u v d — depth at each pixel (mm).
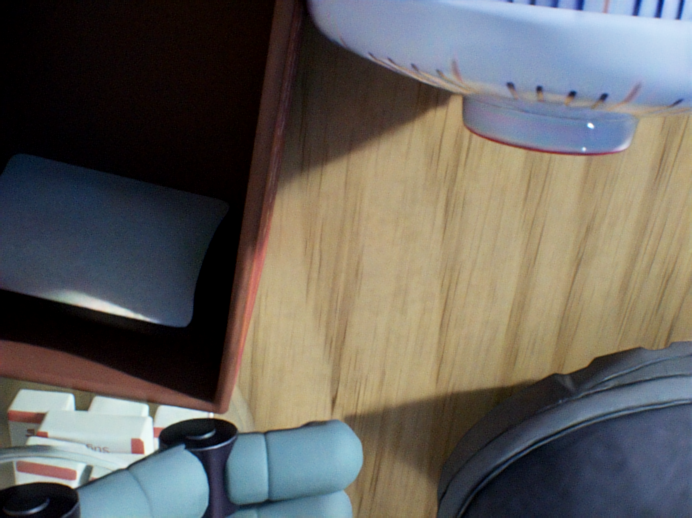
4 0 218
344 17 144
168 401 193
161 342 209
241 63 224
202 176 239
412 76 149
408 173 241
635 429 225
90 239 202
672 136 234
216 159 237
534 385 246
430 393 277
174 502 145
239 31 220
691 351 240
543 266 254
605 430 227
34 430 267
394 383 275
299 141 238
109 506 136
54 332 204
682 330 263
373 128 235
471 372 272
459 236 250
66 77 227
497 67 129
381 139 237
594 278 255
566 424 230
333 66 228
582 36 124
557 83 128
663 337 264
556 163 239
